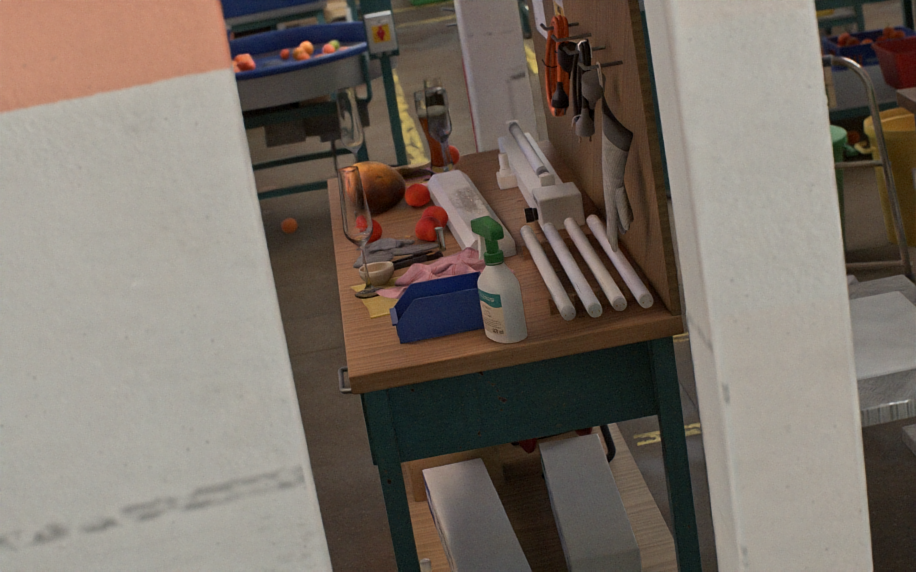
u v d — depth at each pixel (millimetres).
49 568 2054
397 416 3282
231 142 1949
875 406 2365
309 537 2072
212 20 1914
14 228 1951
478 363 3219
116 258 1970
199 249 1976
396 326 3337
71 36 1904
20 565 2050
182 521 2054
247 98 7386
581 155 4107
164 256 1974
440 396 3279
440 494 3876
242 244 1979
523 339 3240
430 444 3301
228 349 2007
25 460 2018
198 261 1979
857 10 9419
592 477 3832
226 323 1999
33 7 1892
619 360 3293
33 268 1964
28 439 2012
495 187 4333
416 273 3623
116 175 1947
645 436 5097
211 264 1981
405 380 3215
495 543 3597
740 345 2061
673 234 6959
